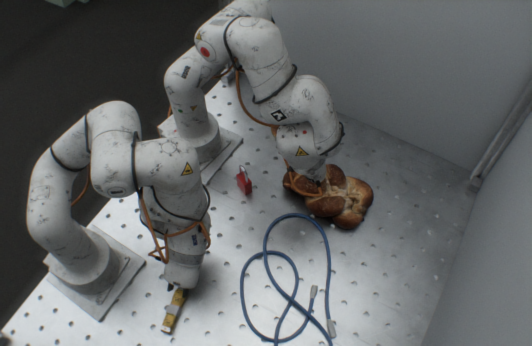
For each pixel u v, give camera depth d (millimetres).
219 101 1198
